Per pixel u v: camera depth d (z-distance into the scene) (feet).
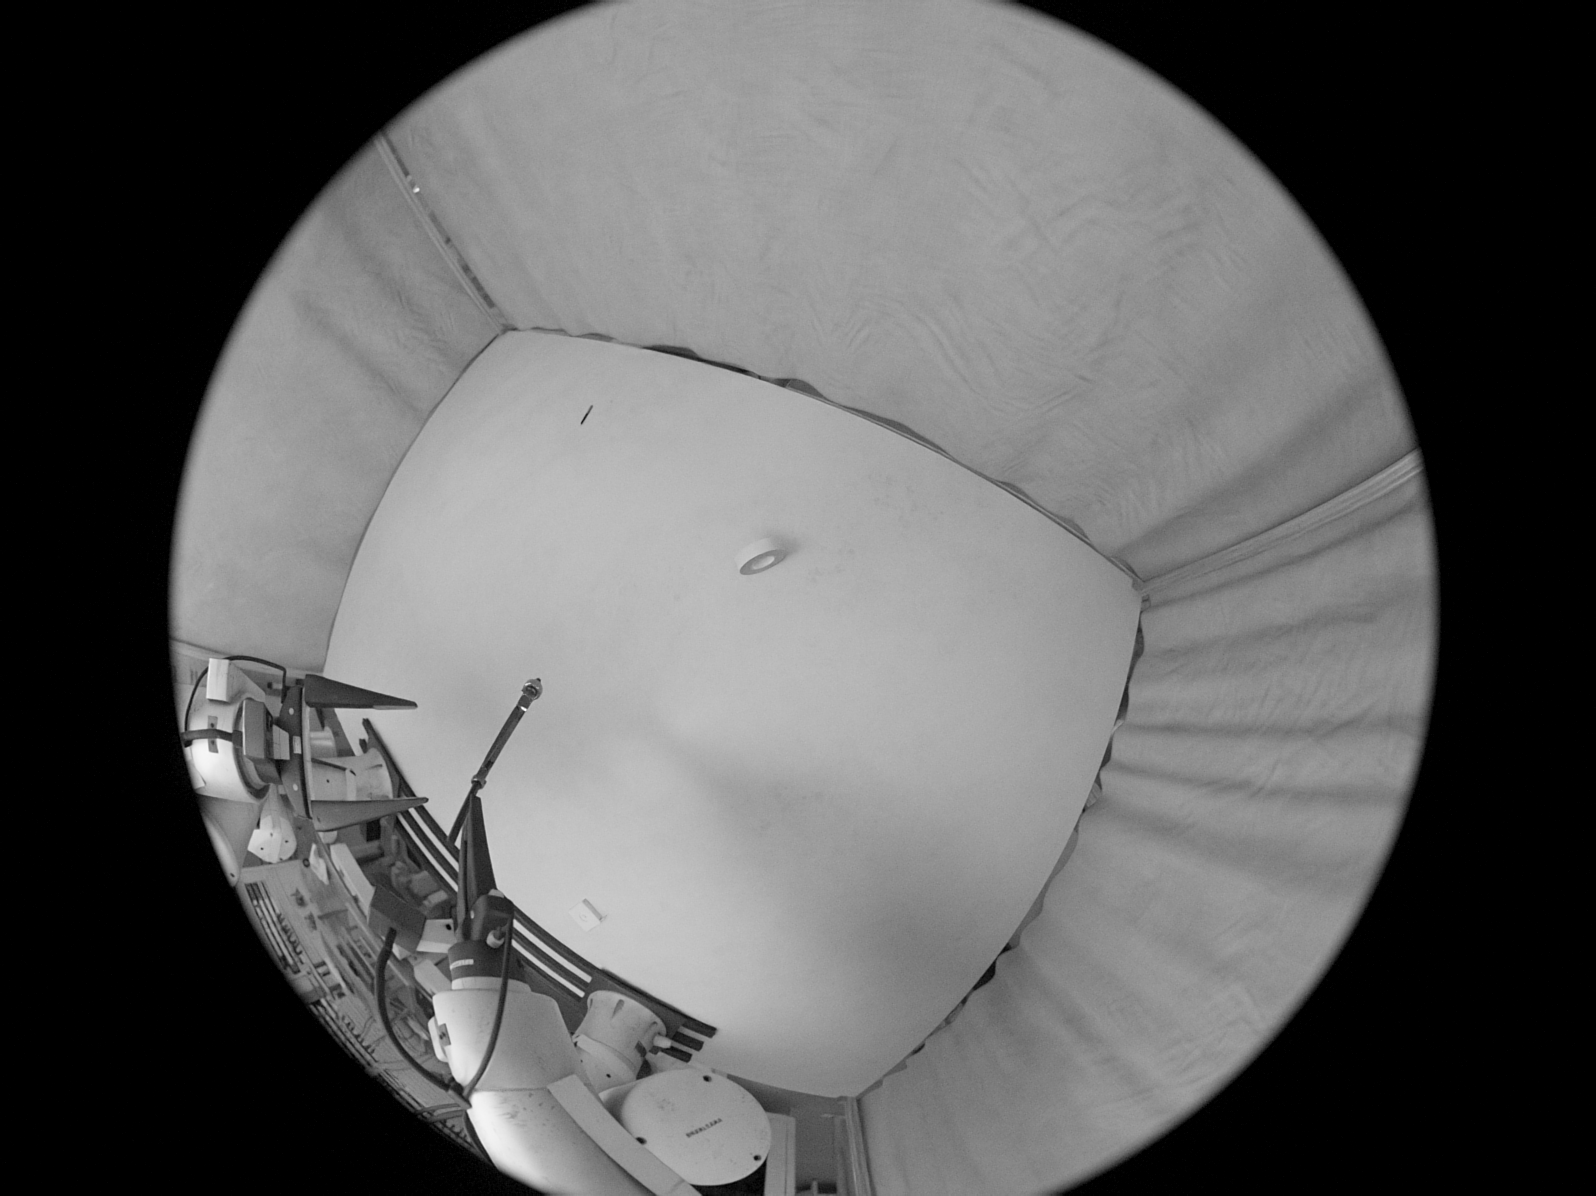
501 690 1.653
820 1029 1.250
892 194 0.756
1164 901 0.736
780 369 1.988
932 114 0.387
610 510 1.873
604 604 1.763
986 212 0.674
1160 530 1.406
